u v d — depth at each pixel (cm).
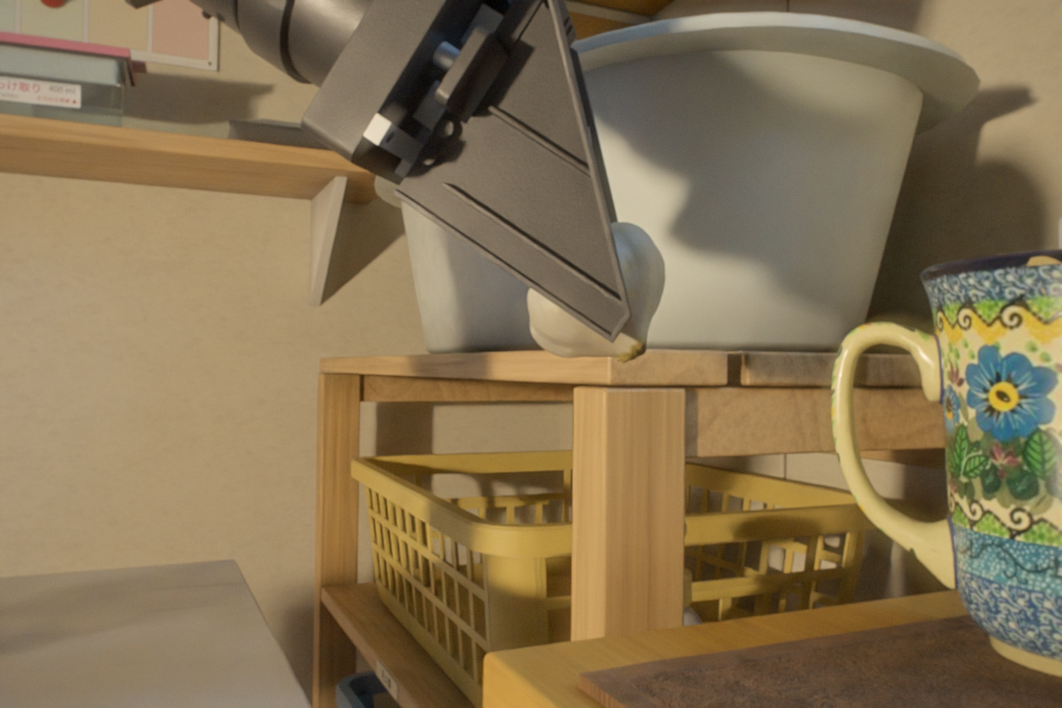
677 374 35.7
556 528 49.6
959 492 26.5
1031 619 24.2
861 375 40.3
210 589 38.4
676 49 44.5
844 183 48.1
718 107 45.3
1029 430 24.0
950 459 27.1
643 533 34.9
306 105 98.7
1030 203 55.1
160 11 92.0
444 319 67.2
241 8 27.1
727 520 54.1
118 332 90.4
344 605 81.0
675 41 43.4
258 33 27.4
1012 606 24.6
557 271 25.1
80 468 88.8
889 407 41.0
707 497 79.8
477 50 23.8
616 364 34.5
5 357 86.2
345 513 89.1
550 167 25.0
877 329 28.4
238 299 95.4
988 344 24.9
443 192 25.6
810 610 32.8
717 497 84.3
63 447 88.2
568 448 111.9
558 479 111.2
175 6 92.6
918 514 62.6
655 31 43.1
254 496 95.8
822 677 24.4
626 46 44.1
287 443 97.4
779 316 48.7
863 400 40.4
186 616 34.3
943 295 26.5
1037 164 54.7
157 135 76.5
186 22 93.1
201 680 27.4
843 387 28.8
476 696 56.1
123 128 75.4
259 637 31.7
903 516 28.3
